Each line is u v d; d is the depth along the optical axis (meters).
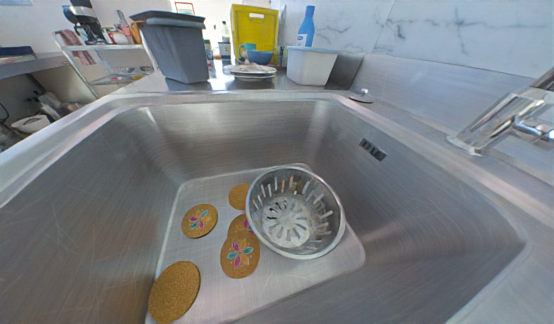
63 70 1.507
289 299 0.235
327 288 0.222
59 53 1.317
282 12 0.798
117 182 0.208
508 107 0.139
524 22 0.147
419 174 0.196
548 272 0.082
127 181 0.227
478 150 0.169
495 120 0.150
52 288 0.112
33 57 1.094
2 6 1.038
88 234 0.154
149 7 1.392
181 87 0.322
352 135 0.306
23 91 1.369
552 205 0.114
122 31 1.331
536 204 0.119
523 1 0.144
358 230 0.320
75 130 0.174
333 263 0.285
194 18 0.276
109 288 0.163
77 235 0.143
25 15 1.125
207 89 0.319
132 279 0.199
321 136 0.414
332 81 0.478
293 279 0.261
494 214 0.130
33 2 1.093
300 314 0.154
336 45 0.458
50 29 1.251
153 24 0.250
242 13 0.706
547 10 0.132
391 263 0.218
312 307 0.162
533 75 0.149
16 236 0.097
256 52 0.583
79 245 0.142
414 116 0.267
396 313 0.091
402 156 0.215
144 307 0.207
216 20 4.781
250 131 0.366
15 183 0.108
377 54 0.318
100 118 0.211
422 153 0.193
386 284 0.148
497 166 0.158
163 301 0.218
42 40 1.281
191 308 0.219
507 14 0.157
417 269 0.154
